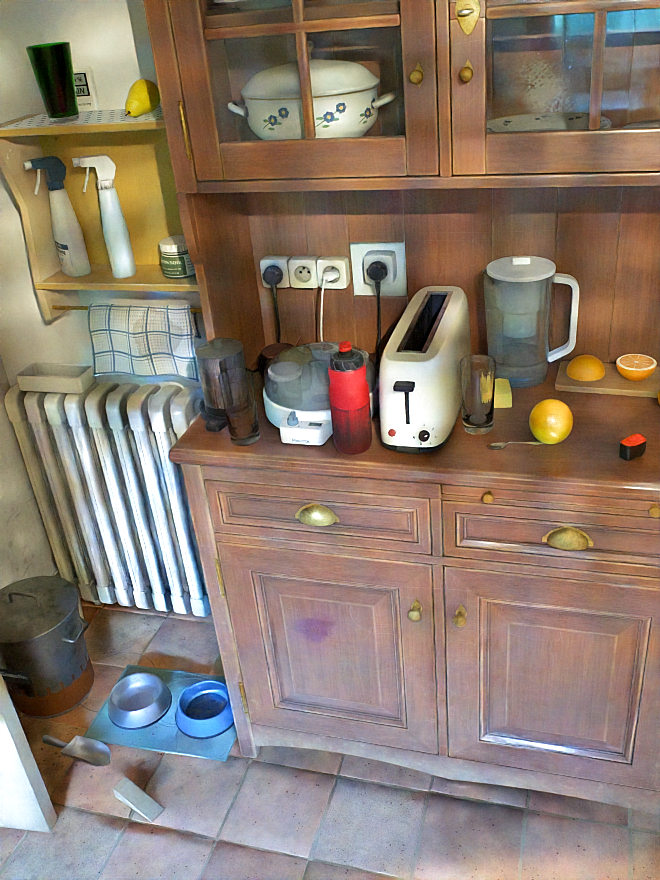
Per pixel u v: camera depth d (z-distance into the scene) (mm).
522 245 1751
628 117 1576
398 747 1937
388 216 1798
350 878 1814
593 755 1784
